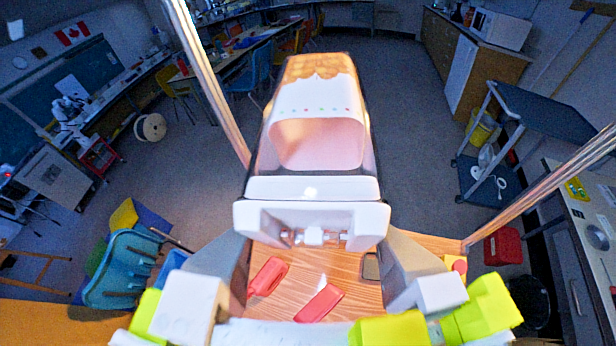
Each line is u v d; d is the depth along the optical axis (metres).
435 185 1.335
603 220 0.300
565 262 0.347
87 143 1.582
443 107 1.880
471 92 1.411
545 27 0.706
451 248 0.435
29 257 1.342
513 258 0.731
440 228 1.141
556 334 0.465
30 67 1.932
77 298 1.010
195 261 0.079
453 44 1.600
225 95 1.691
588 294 0.244
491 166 0.809
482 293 0.053
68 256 1.311
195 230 1.378
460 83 1.489
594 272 0.240
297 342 0.050
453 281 0.062
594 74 0.448
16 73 1.725
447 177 1.357
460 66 1.456
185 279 0.061
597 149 0.102
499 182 1.121
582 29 0.461
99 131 2.264
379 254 0.109
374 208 0.077
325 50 3.218
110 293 0.472
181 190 1.642
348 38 3.651
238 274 0.087
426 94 2.055
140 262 0.649
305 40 2.247
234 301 0.076
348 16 3.621
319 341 0.051
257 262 0.496
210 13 4.208
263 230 0.087
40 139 2.504
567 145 0.654
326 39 3.715
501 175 1.151
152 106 3.155
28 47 1.772
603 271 0.230
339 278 0.448
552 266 0.640
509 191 1.059
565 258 0.351
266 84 2.593
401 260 0.085
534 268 0.765
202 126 2.214
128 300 0.599
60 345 0.273
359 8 3.023
